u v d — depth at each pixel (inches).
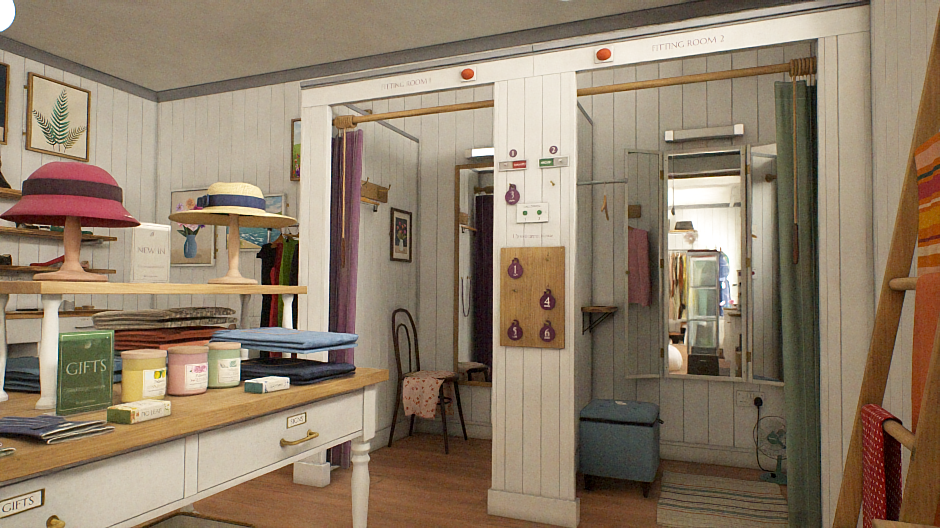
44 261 177.55
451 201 167.88
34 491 34.94
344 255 123.14
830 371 87.46
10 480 33.79
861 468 52.05
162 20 155.00
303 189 125.21
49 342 46.06
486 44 164.53
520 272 105.30
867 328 85.89
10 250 168.99
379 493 117.20
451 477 127.65
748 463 136.27
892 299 51.38
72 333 44.09
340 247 126.60
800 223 93.85
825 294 87.98
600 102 152.61
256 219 72.86
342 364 63.19
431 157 170.76
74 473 37.17
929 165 47.72
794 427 91.46
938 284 39.20
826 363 87.64
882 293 51.76
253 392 53.44
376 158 151.13
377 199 150.29
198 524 73.62
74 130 184.84
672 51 97.42
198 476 46.08
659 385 145.01
